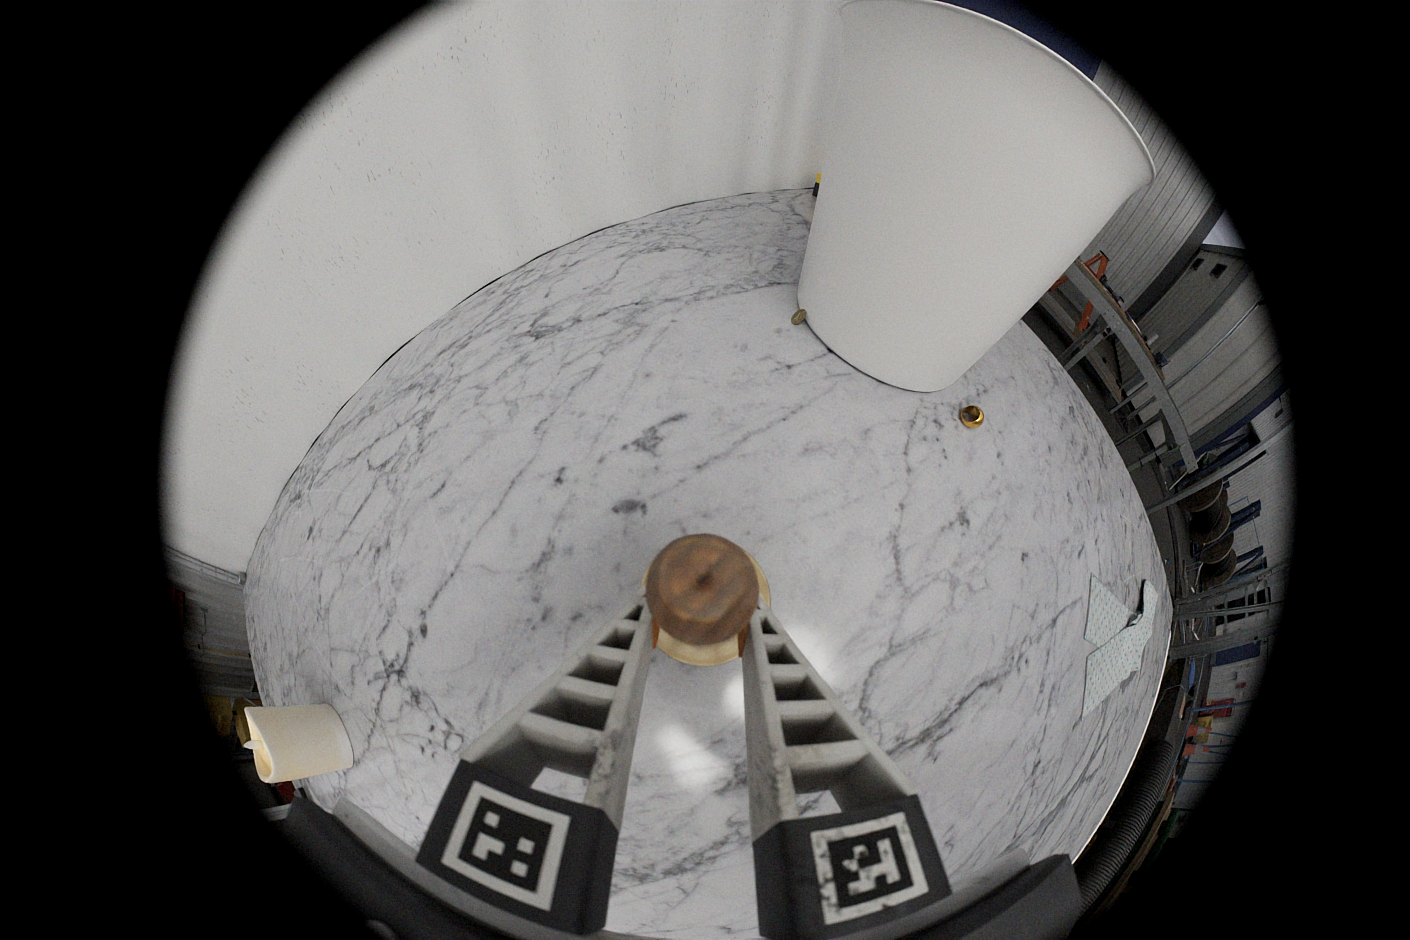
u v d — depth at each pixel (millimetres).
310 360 140
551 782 136
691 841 128
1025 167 57
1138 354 727
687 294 293
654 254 321
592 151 233
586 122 190
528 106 129
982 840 110
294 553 143
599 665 63
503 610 177
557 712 50
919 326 194
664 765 152
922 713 170
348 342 182
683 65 161
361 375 225
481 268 276
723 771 153
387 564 172
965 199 97
